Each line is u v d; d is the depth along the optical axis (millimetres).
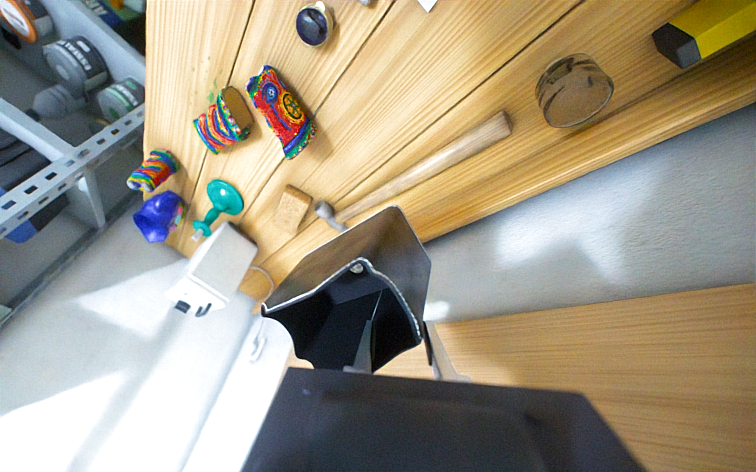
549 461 68
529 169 311
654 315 176
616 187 250
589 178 275
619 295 206
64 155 529
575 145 279
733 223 179
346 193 471
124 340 792
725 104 199
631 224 225
